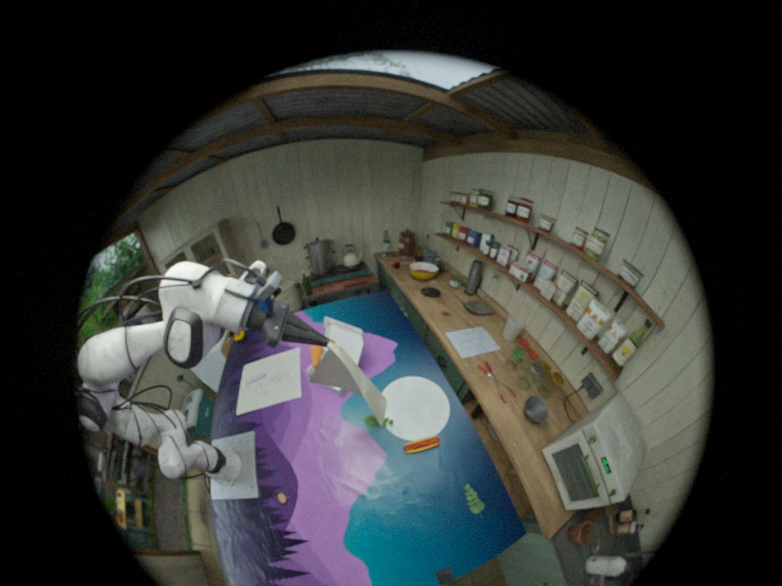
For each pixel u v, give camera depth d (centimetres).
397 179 132.6
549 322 84.0
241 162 59.4
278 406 78.3
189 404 122.9
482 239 100.5
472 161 73.4
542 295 70.1
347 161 103.5
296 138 63.4
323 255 157.7
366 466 64.2
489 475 60.3
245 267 18.1
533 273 77.4
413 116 43.5
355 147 91.9
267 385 85.4
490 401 79.9
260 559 34.7
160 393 94.7
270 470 59.7
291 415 75.9
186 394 129.9
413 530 49.3
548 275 66.0
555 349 84.5
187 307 15.8
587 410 65.5
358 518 51.8
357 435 71.8
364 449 68.3
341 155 96.0
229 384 84.9
